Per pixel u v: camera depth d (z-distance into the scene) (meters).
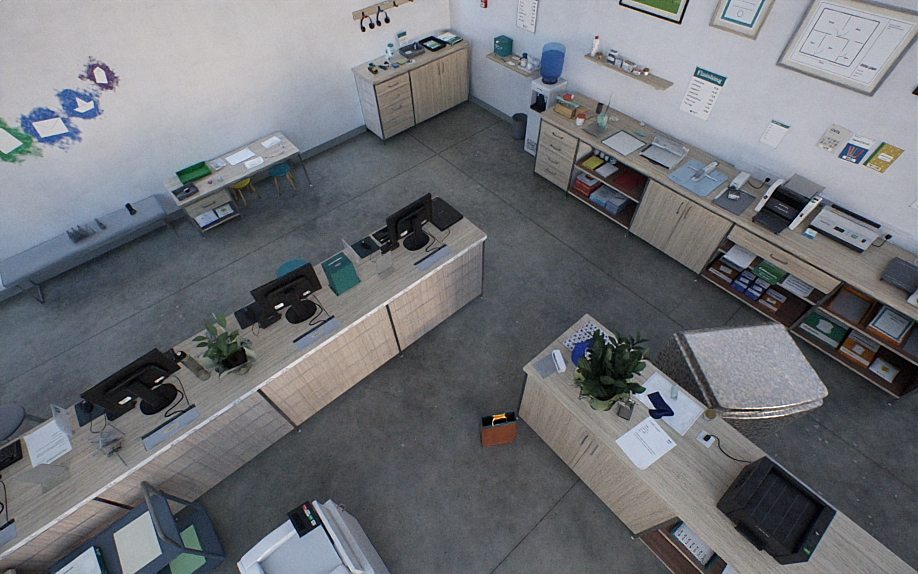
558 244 4.818
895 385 3.544
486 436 3.313
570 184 5.113
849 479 3.241
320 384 3.385
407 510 3.217
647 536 2.949
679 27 3.877
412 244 3.589
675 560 2.859
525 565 2.980
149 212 4.739
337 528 2.389
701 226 4.035
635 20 4.143
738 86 3.767
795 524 2.090
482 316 4.261
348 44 5.384
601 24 4.428
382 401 3.752
